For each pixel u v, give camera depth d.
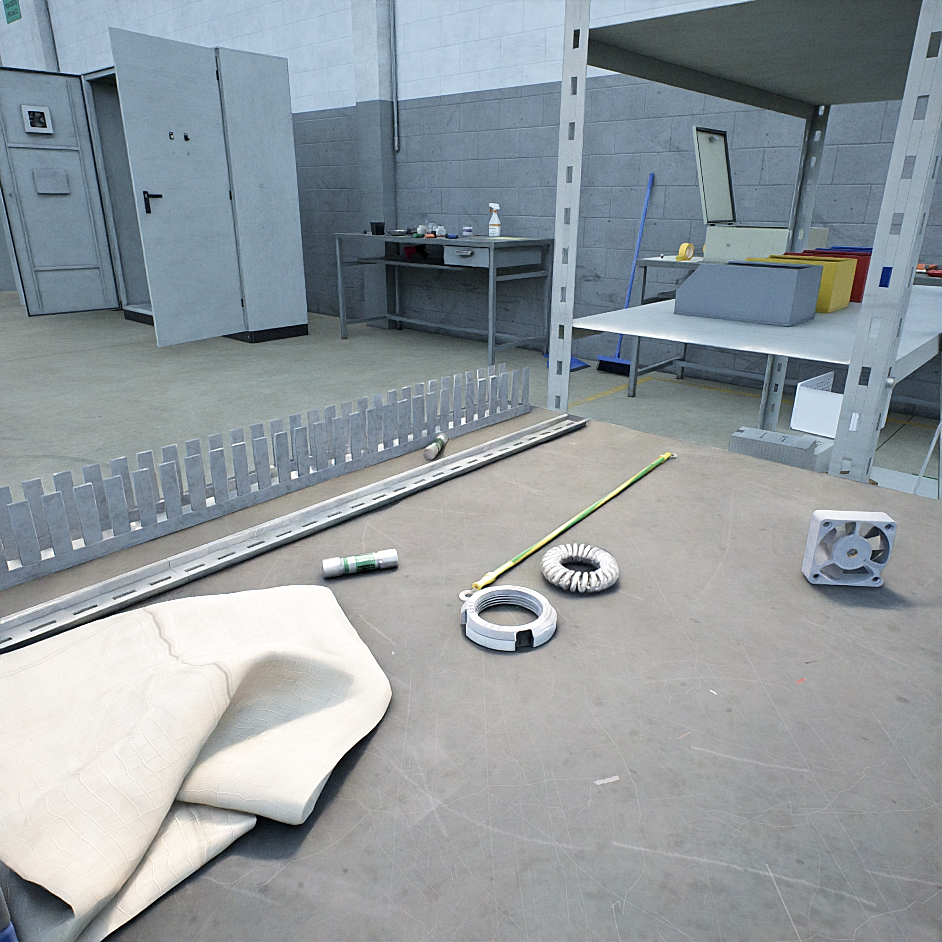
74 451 3.301
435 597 0.474
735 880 0.278
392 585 0.488
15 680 0.382
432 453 0.719
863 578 0.492
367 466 0.705
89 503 0.509
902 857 0.288
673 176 4.480
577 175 0.893
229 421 3.758
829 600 0.473
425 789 0.320
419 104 5.692
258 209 5.532
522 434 0.792
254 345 5.704
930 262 3.701
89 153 6.320
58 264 6.382
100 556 0.525
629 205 4.728
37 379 4.599
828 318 1.033
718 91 1.166
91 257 6.549
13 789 0.290
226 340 5.898
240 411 3.936
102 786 0.275
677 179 4.468
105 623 0.422
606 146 4.726
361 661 0.385
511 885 0.275
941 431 1.120
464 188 5.614
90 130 6.263
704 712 0.369
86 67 9.211
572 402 4.150
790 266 1.028
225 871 0.280
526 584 0.491
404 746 0.345
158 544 0.544
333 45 6.155
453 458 0.712
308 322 6.780
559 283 0.953
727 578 0.500
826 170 3.907
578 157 0.886
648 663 0.408
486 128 5.325
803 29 0.832
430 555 0.530
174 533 0.562
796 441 1.337
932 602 0.472
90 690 0.375
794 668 0.404
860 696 0.382
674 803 0.313
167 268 5.024
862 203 3.834
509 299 5.607
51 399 4.147
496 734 0.353
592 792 0.319
